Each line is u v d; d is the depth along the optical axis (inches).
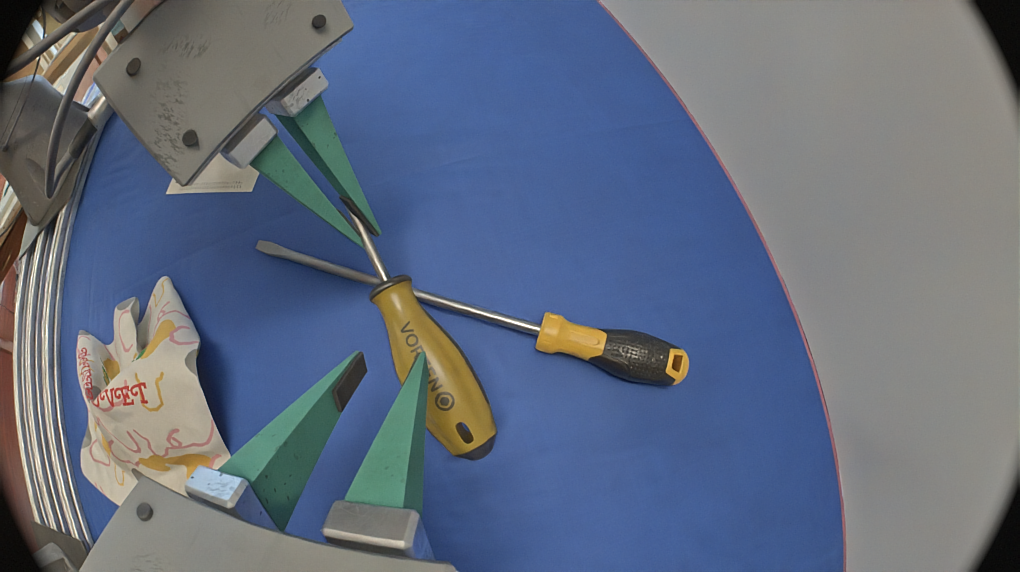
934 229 4.98
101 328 9.81
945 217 4.49
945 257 4.73
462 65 14.04
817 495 9.17
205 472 3.13
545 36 14.91
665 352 9.43
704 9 10.33
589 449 9.79
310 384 9.99
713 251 11.83
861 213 7.53
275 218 11.59
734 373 10.56
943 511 3.73
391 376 10.21
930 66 3.26
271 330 10.41
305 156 12.42
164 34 2.71
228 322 10.39
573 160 12.66
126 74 2.51
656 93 14.06
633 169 12.67
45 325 8.32
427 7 15.54
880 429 7.52
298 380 10.00
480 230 11.68
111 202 11.74
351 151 12.50
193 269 10.89
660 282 11.39
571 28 15.24
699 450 9.81
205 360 9.94
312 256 11.21
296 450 4.34
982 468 2.57
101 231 11.22
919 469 5.43
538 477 9.52
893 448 6.81
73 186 10.55
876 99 5.62
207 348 10.07
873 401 7.91
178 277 10.76
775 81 9.00
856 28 5.07
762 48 8.84
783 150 9.87
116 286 10.45
